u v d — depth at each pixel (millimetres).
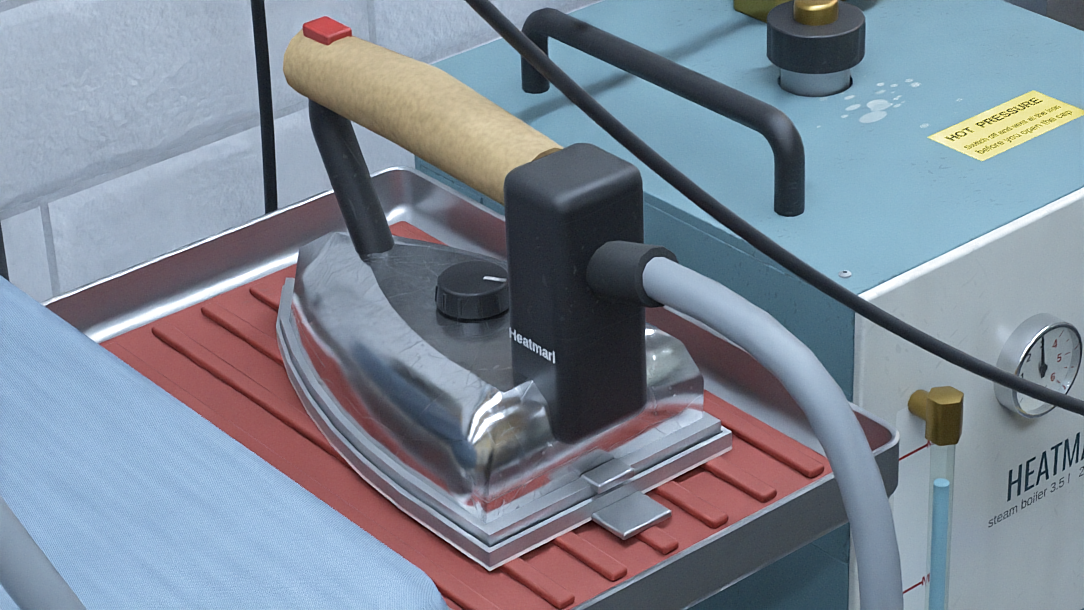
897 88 1340
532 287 975
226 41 1437
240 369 1129
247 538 896
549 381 988
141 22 1398
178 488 924
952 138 1289
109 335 1165
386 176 1241
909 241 1203
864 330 1168
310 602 864
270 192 1433
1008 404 1245
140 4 1394
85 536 901
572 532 1009
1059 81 1340
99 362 999
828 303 1178
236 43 1442
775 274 1200
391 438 1029
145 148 1429
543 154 975
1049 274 1241
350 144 1083
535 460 995
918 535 1248
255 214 1493
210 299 1181
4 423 965
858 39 1324
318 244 1121
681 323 1116
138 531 902
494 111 998
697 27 1413
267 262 1212
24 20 1353
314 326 1083
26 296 1052
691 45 1394
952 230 1210
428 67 1026
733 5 1436
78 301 1154
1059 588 1345
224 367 1123
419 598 868
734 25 1414
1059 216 1229
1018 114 1308
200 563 885
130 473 933
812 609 1265
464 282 1040
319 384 1083
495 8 981
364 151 1528
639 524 1006
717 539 975
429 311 1044
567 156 973
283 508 911
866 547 911
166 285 1181
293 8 1458
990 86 1338
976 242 1200
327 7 1473
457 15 1536
